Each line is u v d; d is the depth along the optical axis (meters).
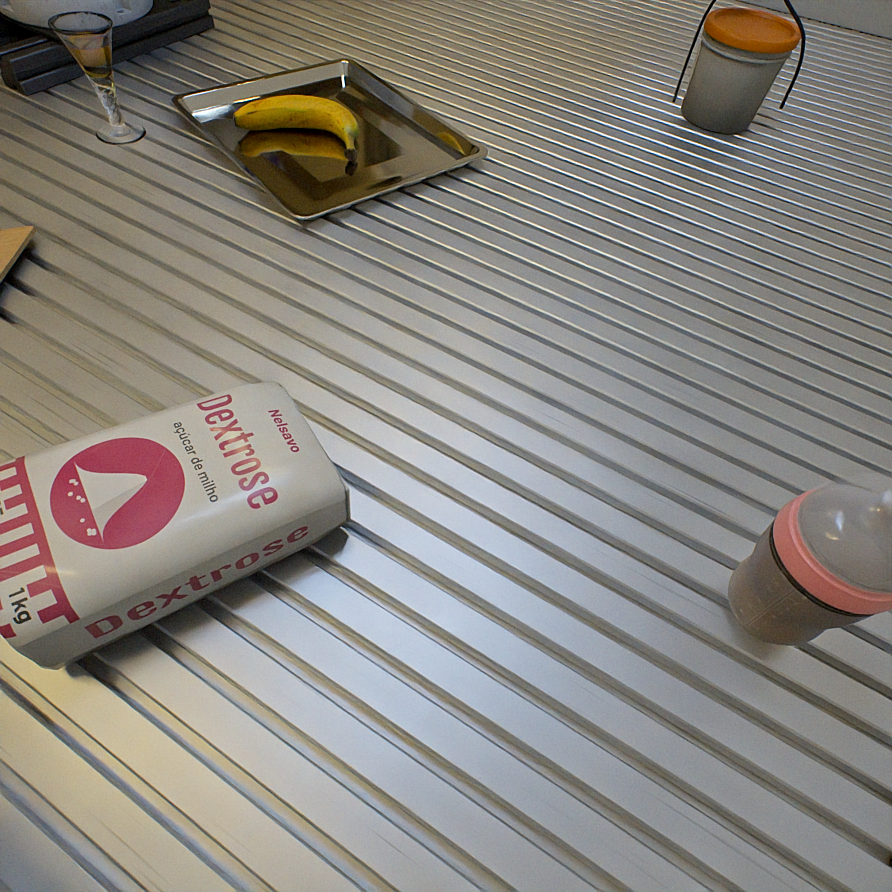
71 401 0.505
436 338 0.567
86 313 0.551
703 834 0.343
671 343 0.590
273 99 0.746
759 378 0.571
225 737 0.353
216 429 0.395
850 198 0.796
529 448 0.498
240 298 0.579
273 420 0.407
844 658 0.412
